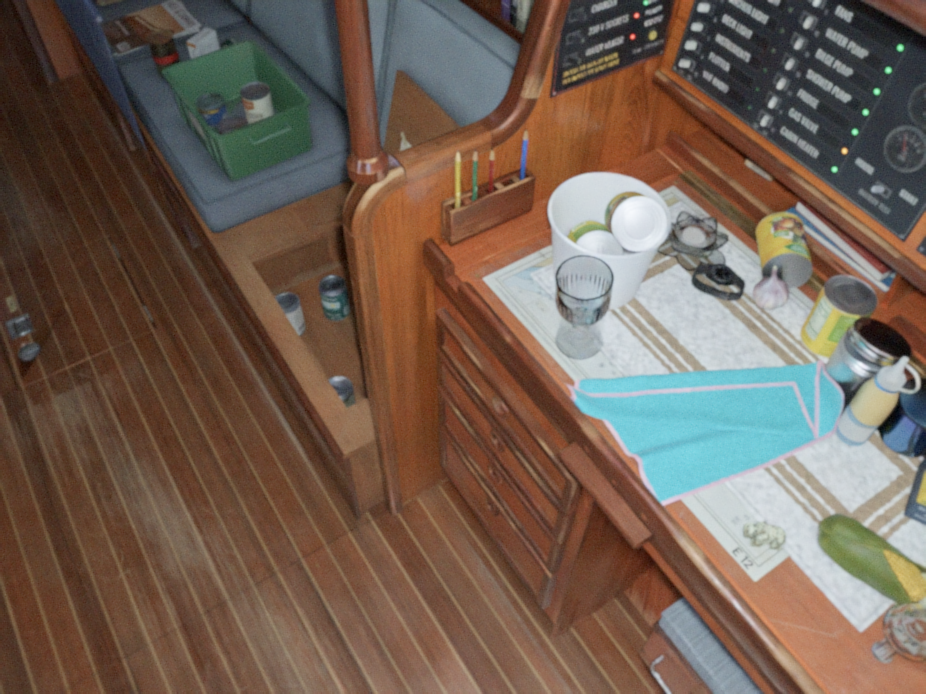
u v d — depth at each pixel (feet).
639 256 3.699
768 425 3.615
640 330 3.973
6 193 8.608
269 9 7.647
